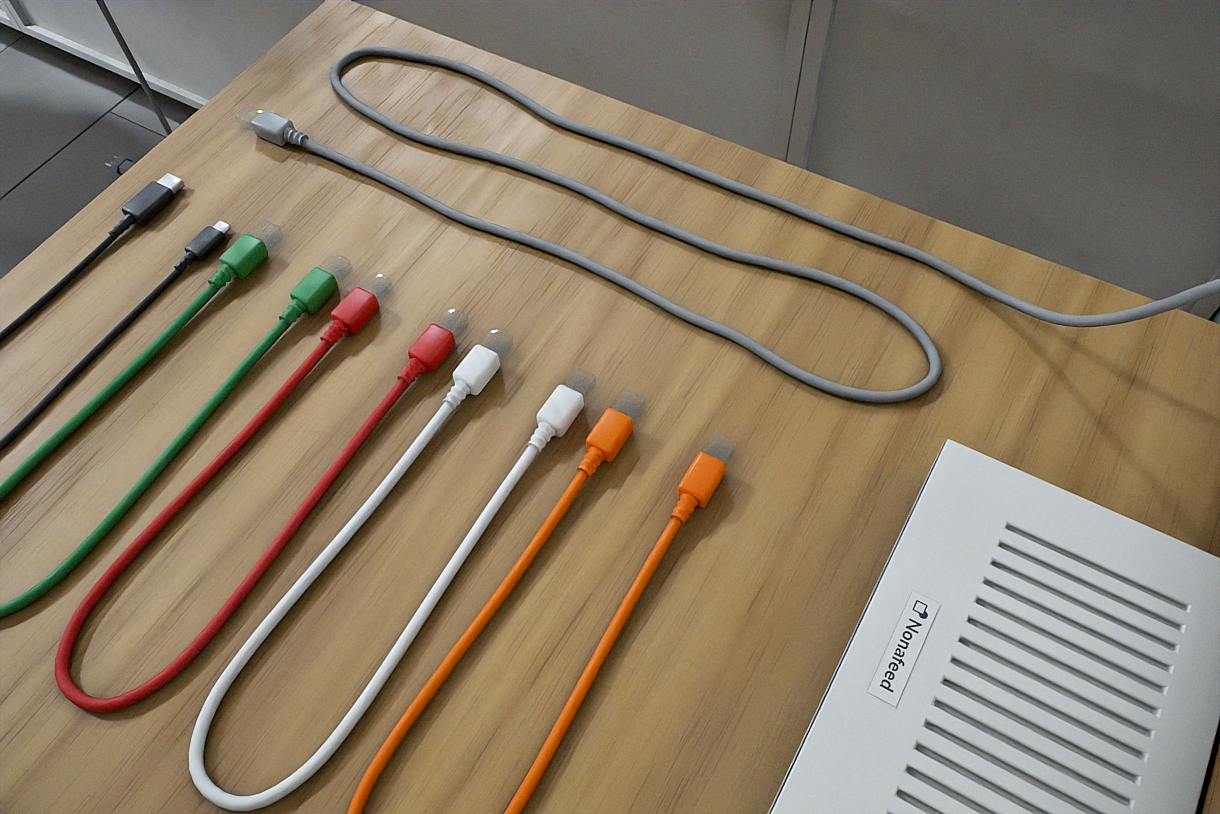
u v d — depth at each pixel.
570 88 0.595
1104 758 0.345
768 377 0.478
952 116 0.883
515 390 0.478
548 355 0.488
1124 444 0.453
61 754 0.390
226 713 0.397
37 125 1.721
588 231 0.532
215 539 0.439
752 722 0.390
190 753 0.384
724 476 0.449
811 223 0.531
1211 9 0.706
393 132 0.578
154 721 0.396
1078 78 0.796
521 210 0.542
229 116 0.589
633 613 0.415
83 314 0.510
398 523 0.441
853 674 0.363
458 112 0.586
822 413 0.466
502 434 0.464
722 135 1.047
